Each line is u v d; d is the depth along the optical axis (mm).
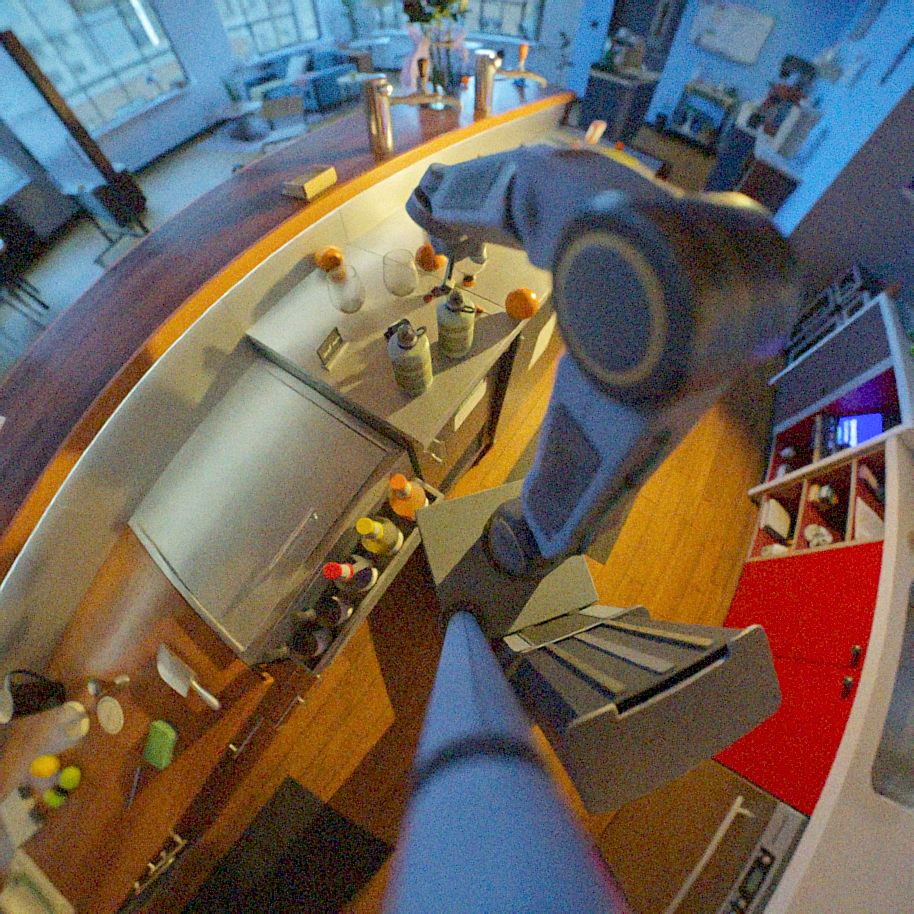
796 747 592
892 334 867
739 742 778
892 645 522
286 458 722
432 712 143
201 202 693
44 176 2112
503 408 1222
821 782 468
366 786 1092
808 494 1158
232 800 1007
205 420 763
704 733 204
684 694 217
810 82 1715
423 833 55
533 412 1688
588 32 2741
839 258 1337
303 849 949
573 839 50
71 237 2567
